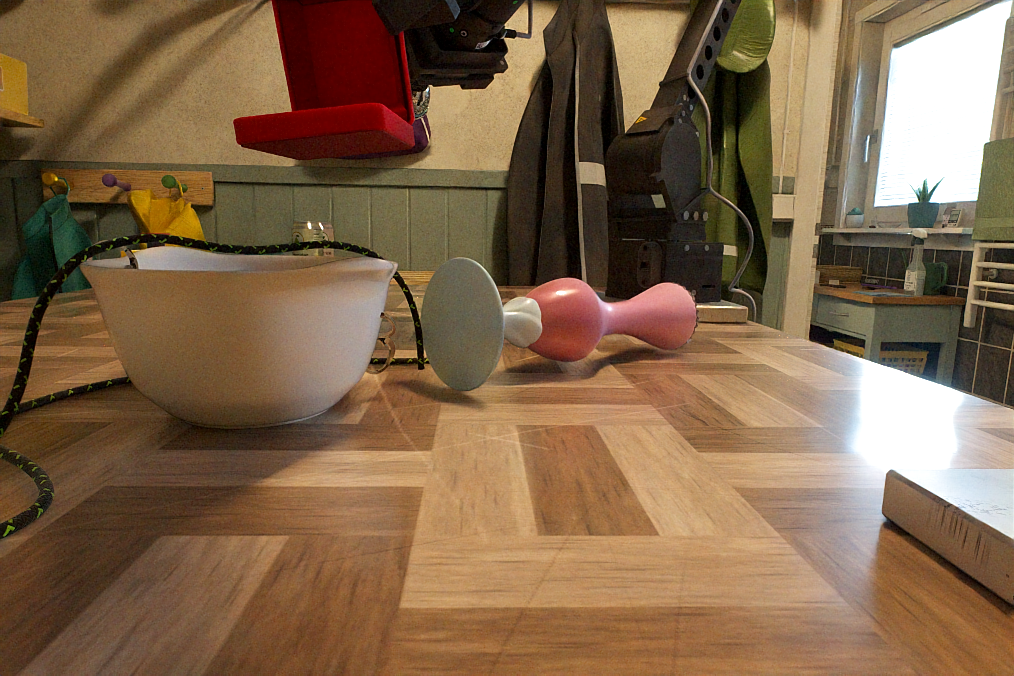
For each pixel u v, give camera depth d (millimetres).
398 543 192
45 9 1487
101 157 1546
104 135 1538
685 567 181
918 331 2578
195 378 270
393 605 161
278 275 258
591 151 1458
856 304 2680
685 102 700
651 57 1550
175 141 1546
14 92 1408
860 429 314
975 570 174
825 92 1565
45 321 606
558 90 1461
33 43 1499
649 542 196
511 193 1496
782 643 148
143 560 180
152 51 1510
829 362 478
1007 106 2341
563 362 461
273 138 243
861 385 406
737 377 422
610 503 223
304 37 312
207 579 171
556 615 158
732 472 254
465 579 173
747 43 1390
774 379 419
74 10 1490
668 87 708
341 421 312
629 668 139
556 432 301
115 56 1509
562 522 208
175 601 161
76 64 1509
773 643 148
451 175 1572
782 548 193
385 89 320
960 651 147
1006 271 2352
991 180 2298
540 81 1489
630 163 674
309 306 273
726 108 1477
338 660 140
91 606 158
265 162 1561
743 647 147
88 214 1567
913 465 266
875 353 2579
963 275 2560
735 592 169
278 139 244
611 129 1460
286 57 303
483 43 569
